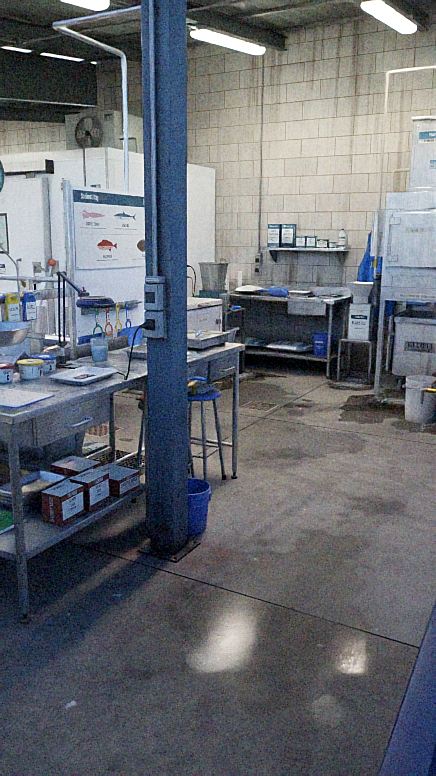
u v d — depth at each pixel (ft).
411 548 10.468
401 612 8.661
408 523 11.394
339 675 7.395
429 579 9.513
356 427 17.214
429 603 8.882
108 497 9.798
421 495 12.653
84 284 10.971
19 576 8.164
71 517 9.078
